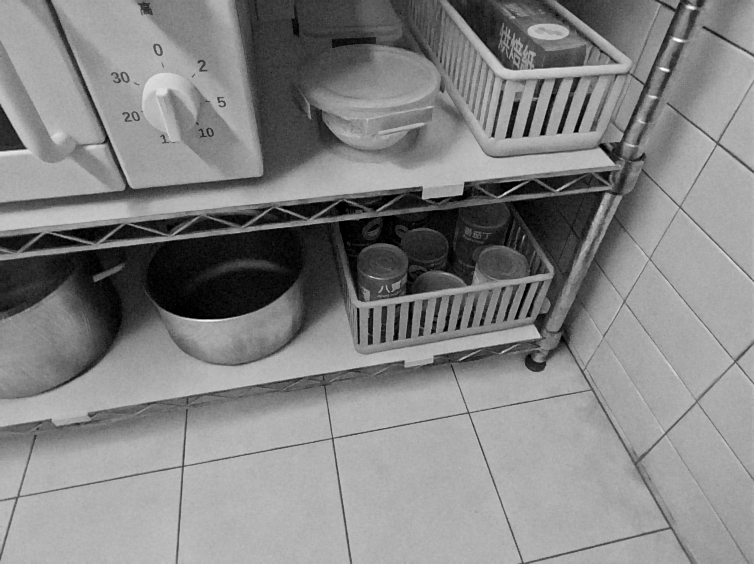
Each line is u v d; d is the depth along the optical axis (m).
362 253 0.640
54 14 0.327
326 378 0.767
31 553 0.590
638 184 0.603
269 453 0.682
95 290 0.625
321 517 0.626
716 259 0.505
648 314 0.617
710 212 0.504
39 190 0.404
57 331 0.582
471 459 0.683
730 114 0.467
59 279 0.563
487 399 0.749
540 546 0.609
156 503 0.633
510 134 0.505
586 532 0.622
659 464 0.634
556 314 0.688
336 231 0.689
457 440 0.702
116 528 0.611
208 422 0.711
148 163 0.407
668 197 0.560
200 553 0.595
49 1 0.322
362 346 0.660
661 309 0.593
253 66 0.515
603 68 0.444
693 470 0.577
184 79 0.362
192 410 0.724
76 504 0.629
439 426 0.716
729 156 0.475
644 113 0.469
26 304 0.537
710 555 0.568
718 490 0.543
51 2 0.325
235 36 0.352
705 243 0.516
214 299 0.738
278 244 0.744
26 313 0.538
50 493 0.638
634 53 0.580
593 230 0.575
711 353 0.527
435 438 0.703
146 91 0.350
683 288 0.554
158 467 0.665
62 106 0.361
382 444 0.695
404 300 0.606
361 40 0.546
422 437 0.704
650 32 0.553
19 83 0.310
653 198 0.581
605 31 0.624
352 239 0.777
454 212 0.893
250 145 0.415
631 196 0.618
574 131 0.519
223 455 0.679
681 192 0.538
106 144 0.392
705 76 0.488
